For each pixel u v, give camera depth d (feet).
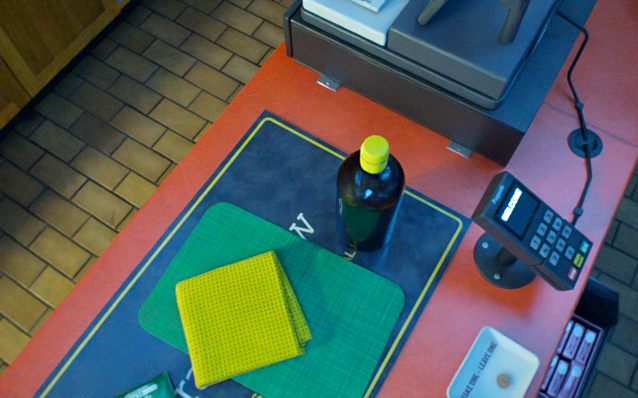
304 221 2.910
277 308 2.660
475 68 2.657
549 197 2.994
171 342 2.625
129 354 2.603
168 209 2.938
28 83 6.305
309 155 3.087
